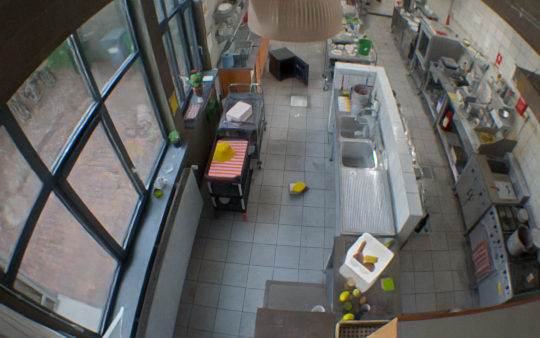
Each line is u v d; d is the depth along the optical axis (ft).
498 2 10.064
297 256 12.220
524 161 9.807
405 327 3.384
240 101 14.324
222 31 14.632
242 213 13.140
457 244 11.888
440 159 15.057
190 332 10.349
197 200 12.525
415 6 19.815
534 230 7.988
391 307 7.939
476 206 11.015
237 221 13.357
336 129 12.503
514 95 10.332
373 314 7.873
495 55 11.549
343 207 10.174
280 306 8.486
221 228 13.167
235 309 10.932
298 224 13.139
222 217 13.508
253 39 17.733
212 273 11.886
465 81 13.860
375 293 8.271
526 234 8.117
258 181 14.654
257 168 15.156
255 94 14.616
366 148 12.204
